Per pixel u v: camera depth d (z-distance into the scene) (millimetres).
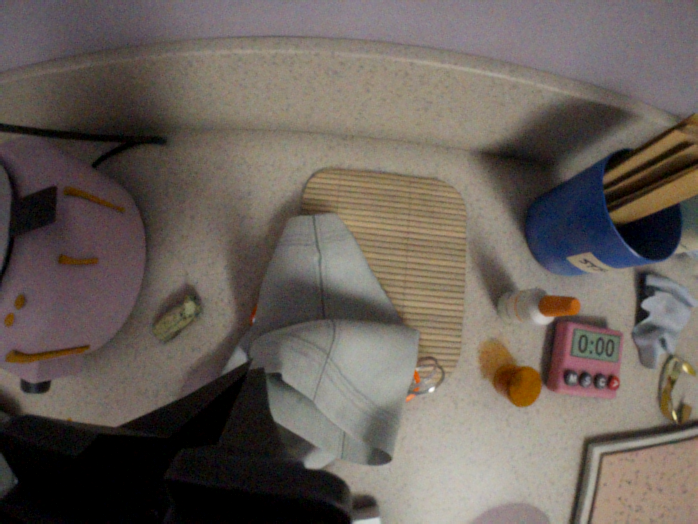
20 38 161
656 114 164
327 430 141
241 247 257
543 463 215
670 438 200
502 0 130
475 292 244
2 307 138
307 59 182
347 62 181
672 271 240
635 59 136
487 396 229
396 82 194
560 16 129
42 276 150
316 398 131
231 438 63
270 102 232
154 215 264
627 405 219
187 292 251
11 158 155
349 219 254
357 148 270
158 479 57
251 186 266
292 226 226
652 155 128
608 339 215
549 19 133
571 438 218
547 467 214
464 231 249
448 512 212
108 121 265
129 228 225
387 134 261
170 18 163
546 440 219
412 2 144
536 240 235
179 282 253
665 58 126
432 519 211
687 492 183
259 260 254
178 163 273
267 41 178
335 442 144
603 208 159
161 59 183
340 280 217
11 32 153
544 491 210
